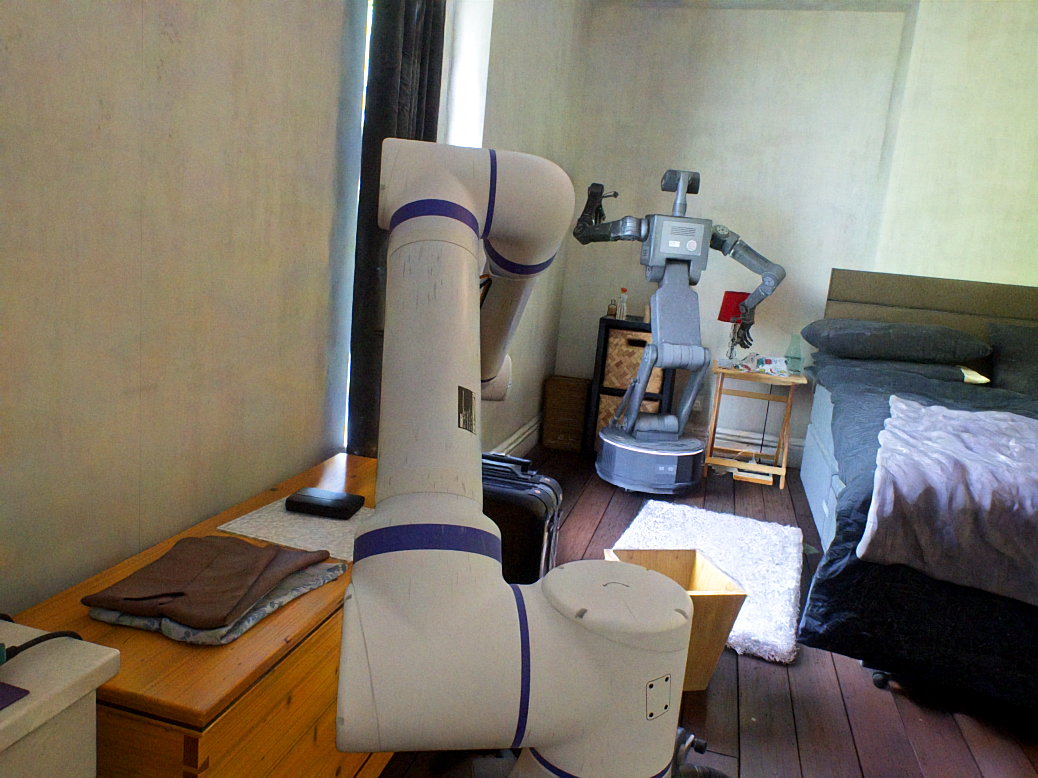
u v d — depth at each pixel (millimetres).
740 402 4544
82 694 661
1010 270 3762
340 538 1455
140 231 1292
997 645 2003
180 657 1028
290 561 1275
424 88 1986
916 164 3797
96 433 1259
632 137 4475
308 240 1809
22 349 1104
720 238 3710
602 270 4634
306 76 1708
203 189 1430
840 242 4277
